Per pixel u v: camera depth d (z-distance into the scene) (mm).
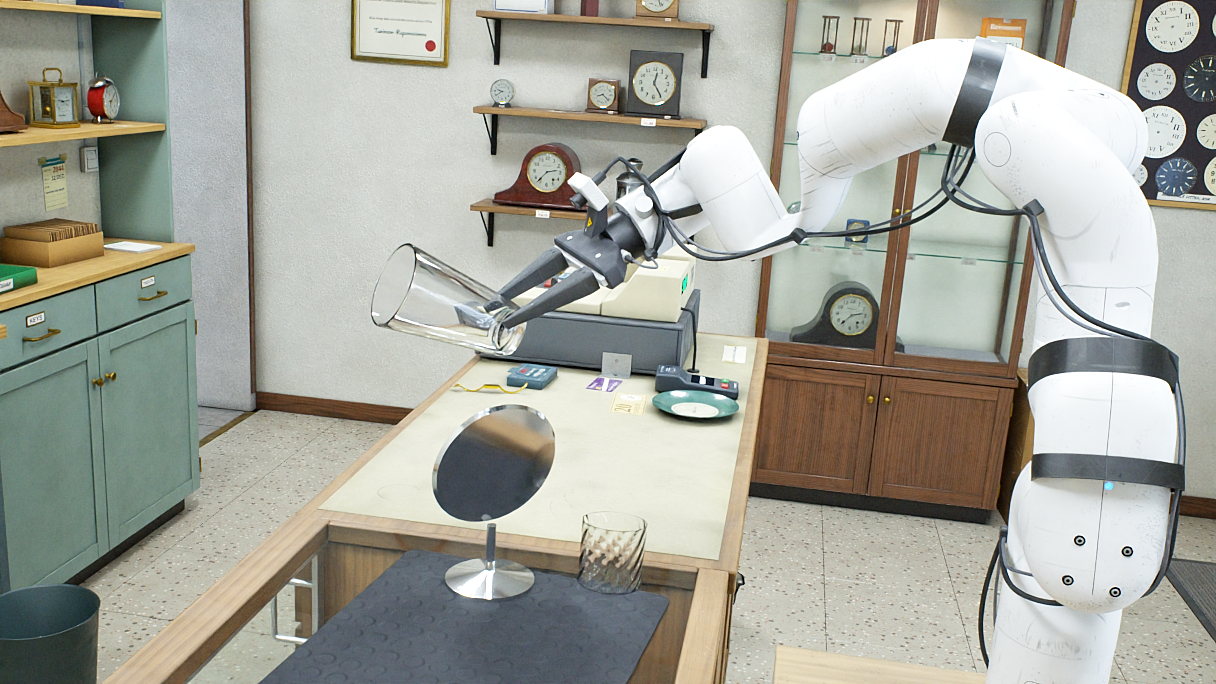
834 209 1100
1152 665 3164
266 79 4498
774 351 4015
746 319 4395
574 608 1344
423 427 1955
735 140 1144
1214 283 4070
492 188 4445
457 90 4377
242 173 4557
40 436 2937
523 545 1518
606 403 2150
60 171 3372
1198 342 4128
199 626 1263
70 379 3038
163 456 3545
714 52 4178
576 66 4277
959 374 3918
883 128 978
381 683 1164
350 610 1308
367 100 4448
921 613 3385
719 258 1120
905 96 949
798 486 4118
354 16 4361
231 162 4554
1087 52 3962
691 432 2014
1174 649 3261
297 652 1212
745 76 4180
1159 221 4052
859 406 4014
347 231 4591
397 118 4444
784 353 4010
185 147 4572
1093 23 3936
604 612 1339
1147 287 858
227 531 3652
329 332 4711
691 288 2600
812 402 4040
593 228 1203
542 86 4317
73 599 2615
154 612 3121
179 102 4531
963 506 4080
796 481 4115
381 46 4383
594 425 2019
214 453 4314
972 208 927
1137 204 837
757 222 1151
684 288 2411
